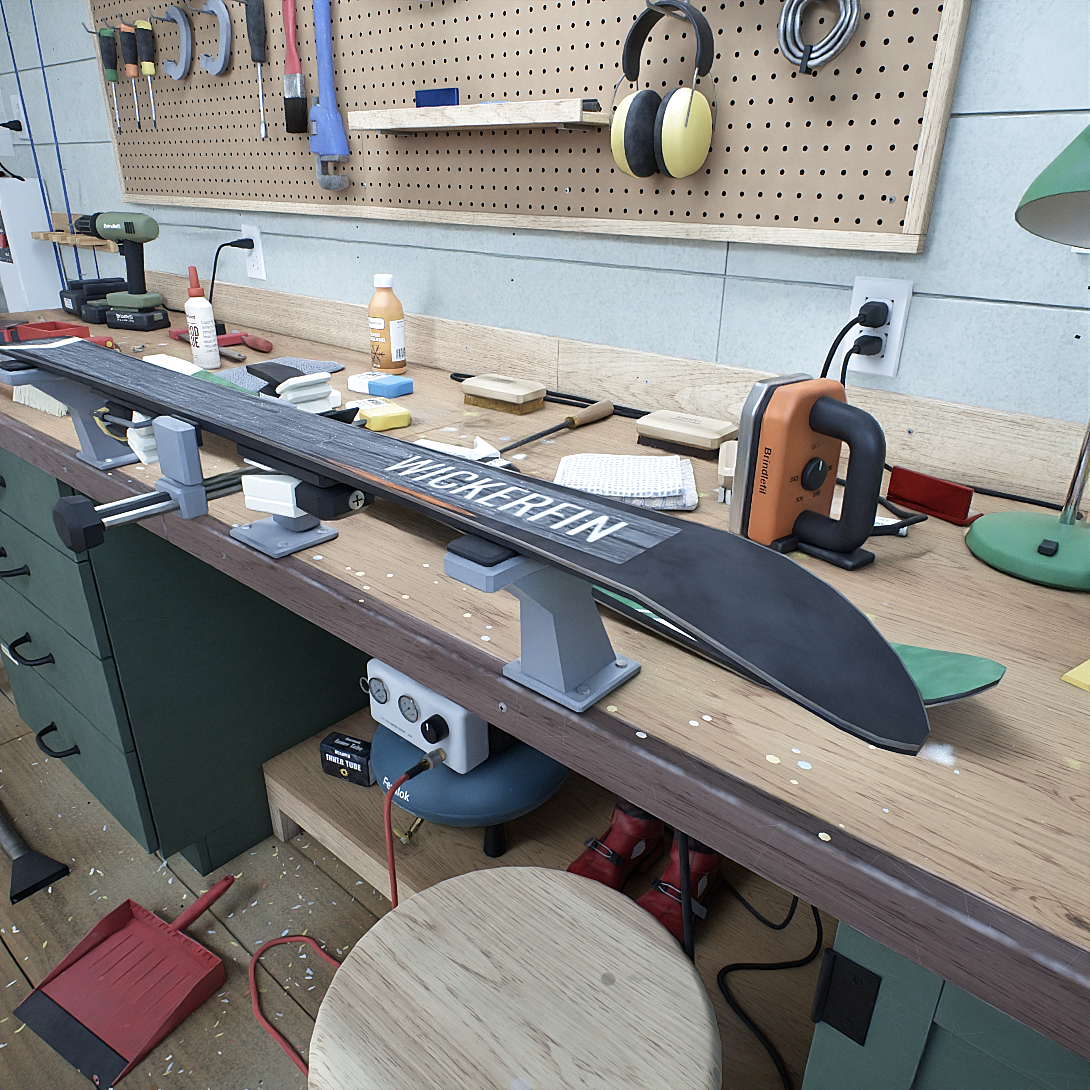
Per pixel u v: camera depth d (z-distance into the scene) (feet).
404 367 4.760
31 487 4.073
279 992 4.386
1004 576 2.412
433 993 2.178
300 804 4.985
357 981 2.196
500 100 3.992
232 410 2.264
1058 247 2.775
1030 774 1.604
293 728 5.305
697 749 1.661
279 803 5.198
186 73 5.565
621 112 3.322
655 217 3.640
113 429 2.777
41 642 4.880
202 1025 4.210
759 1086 3.381
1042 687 1.882
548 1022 2.109
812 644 1.291
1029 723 1.756
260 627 4.886
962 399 3.118
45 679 5.123
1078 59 2.590
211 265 6.340
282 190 5.339
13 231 7.728
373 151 4.676
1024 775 1.601
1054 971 1.216
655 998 2.169
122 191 6.713
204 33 5.367
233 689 4.863
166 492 2.262
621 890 4.226
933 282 3.060
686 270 3.709
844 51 2.945
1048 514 2.685
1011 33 2.680
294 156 5.152
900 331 3.175
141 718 4.457
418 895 2.458
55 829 5.448
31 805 5.650
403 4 4.203
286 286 5.775
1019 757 1.651
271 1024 4.220
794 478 2.471
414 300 4.952
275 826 5.363
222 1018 4.247
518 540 1.481
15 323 5.003
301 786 4.999
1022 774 1.604
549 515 1.593
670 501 2.826
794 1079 3.409
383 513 2.795
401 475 1.793
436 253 4.708
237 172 5.604
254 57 4.933
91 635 4.180
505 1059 2.019
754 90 3.192
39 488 3.994
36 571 4.480
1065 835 1.455
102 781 4.950
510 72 3.904
